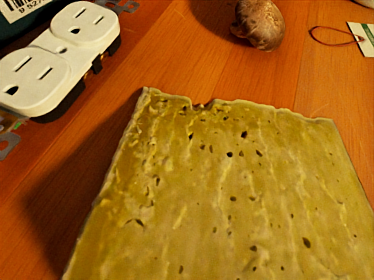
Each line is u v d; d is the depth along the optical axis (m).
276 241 0.094
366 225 0.107
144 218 0.092
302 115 0.157
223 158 0.118
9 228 0.097
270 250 0.091
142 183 0.102
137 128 0.122
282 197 0.109
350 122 0.161
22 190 0.105
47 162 0.113
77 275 0.075
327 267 0.091
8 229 0.097
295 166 0.123
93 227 0.086
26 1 0.143
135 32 0.172
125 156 0.109
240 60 0.176
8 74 0.112
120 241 0.084
